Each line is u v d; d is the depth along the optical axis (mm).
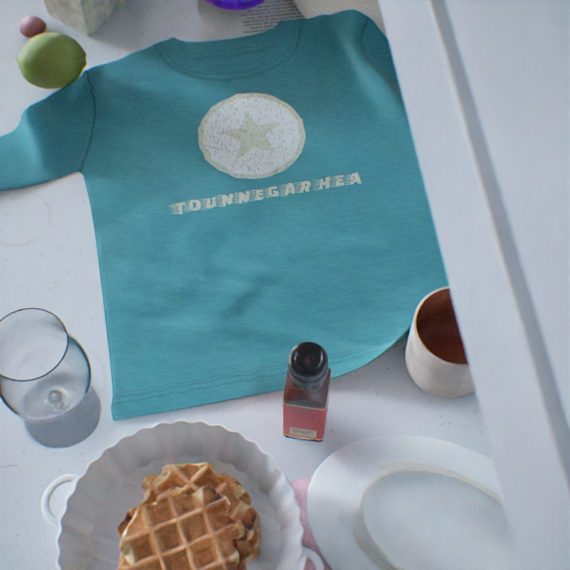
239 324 963
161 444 887
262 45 1134
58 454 903
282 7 1164
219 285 983
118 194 1036
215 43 1136
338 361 942
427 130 406
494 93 331
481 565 833
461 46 364
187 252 1002
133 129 1077
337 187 1038
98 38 1143
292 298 976
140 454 884
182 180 1044
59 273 994
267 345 952
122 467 882
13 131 1075
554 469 295
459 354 947
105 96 1097
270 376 936
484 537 845
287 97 1096
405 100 442
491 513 855
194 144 1067
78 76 1090
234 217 1021
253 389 930
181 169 1051
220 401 924
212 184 1041
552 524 303
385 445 896
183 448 894
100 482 870
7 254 1005
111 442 908
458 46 368
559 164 278
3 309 974
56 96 1080
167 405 923
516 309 316
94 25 1139
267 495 878
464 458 890
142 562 775
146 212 1025
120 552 857
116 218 1022
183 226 1017
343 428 913
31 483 890
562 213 281
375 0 1096
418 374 905
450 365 856
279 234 1011
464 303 379
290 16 1157
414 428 913
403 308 970
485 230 338
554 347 301
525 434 320
